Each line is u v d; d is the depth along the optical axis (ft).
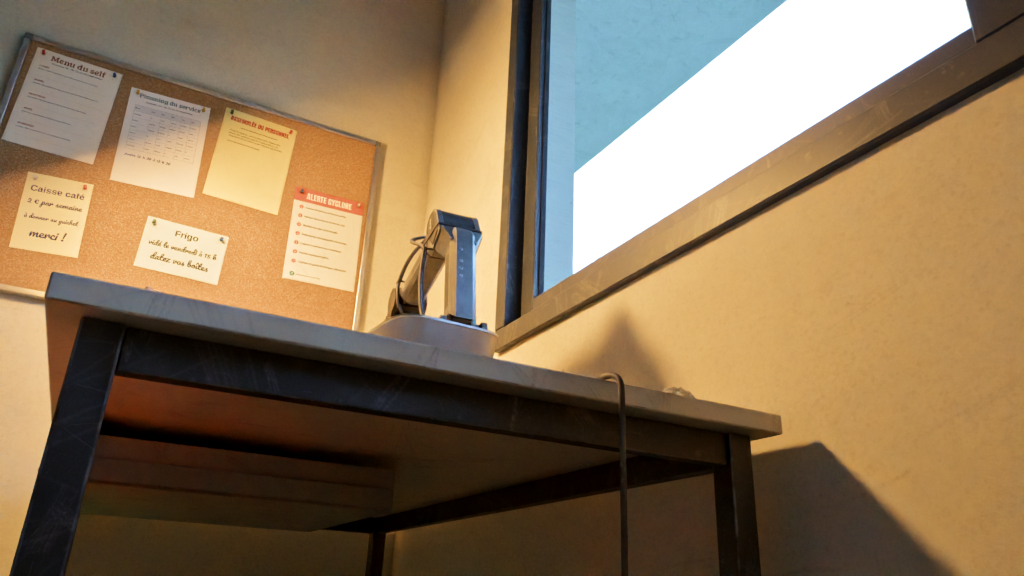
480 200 6.902
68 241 6.383
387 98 8.479
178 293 6.675
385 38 8.740
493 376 2.561
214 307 2.197
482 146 7.161
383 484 3.819
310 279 7.293
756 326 3.525
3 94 6.507
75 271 6.338
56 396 2.988
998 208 2.636
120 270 6.509
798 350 3.275
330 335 2.336
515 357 5.602
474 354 2.557
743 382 3.519
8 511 5.635
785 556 3.099
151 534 6.024
